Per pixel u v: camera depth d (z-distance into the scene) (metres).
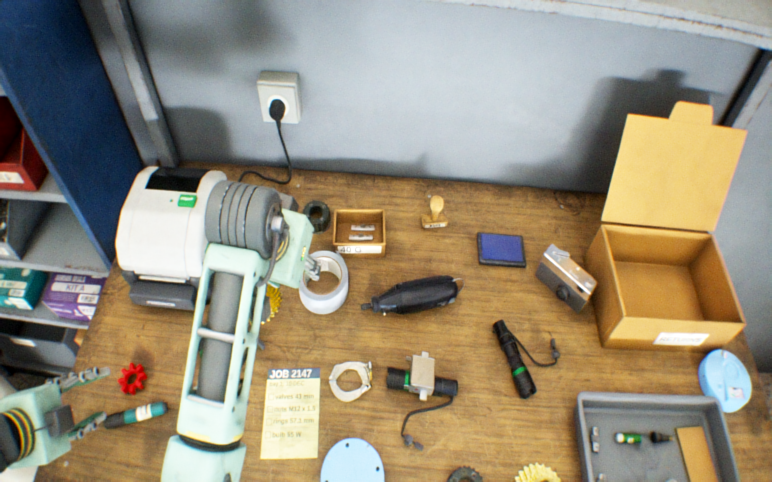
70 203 0.950
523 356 0.930
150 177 0.958
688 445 0.820
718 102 0.965
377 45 0.953
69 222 1.216
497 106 1.034
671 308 0.989
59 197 0.942
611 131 1.054
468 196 1.158
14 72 0.745
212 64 1.011
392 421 0.855
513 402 0.878
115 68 1.030
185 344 0.927
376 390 0.886
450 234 1.092
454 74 0.986
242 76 1.029
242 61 1.002
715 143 0.885
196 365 0.904
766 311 1.518
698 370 0.914
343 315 0.971
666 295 1.007
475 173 1.181
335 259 0.990
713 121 1.002
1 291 1.345
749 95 0.895
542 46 0.924
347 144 1.145
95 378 0.739
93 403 0.853
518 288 1.016
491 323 0.968
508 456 0.824
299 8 0.908
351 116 1.084
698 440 0.824
